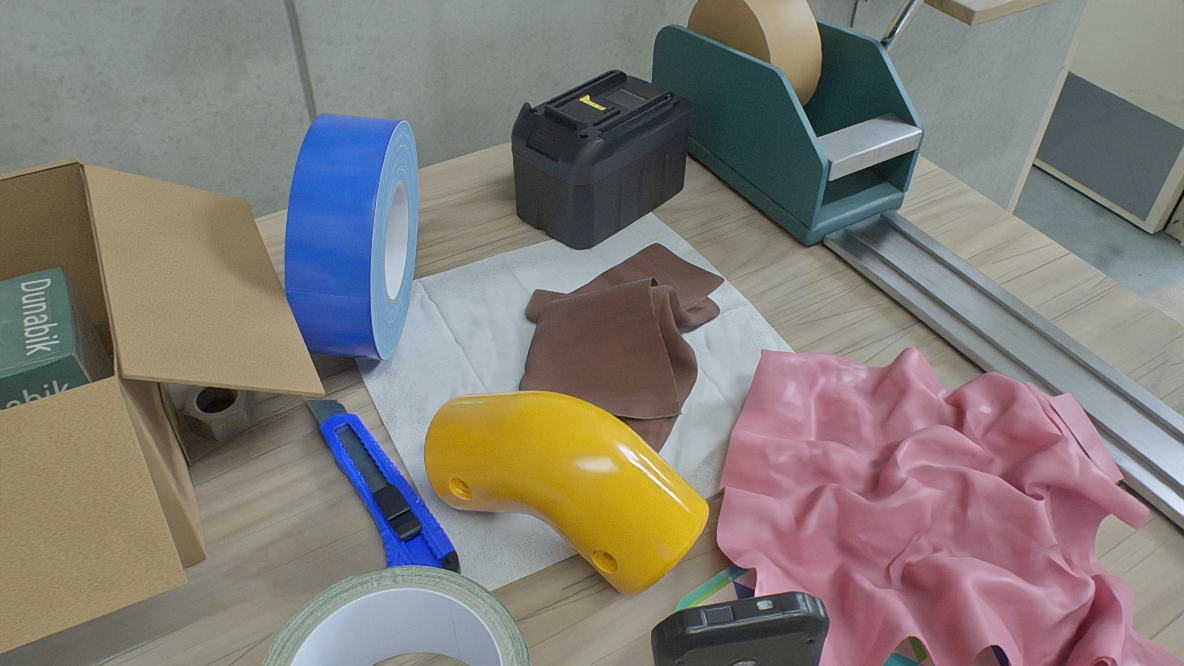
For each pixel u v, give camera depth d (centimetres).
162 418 47.1
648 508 42.7
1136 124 213.3
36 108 60.6
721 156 72.6
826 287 64.8
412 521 48.1
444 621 41.7
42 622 36.2
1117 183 222.9
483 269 65.6
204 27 63.3
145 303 42.9
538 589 46.9
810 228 66.1
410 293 62.5
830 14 95.7
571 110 65.5
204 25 63.3
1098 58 215.8
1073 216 226.3
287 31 66.6
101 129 63.8
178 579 38.1
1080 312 63.3
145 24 61.1
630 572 43.0
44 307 46.6
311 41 68.1
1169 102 204.8
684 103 69.1
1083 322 62.5
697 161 76.6
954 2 78.9
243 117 68.8
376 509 49.1
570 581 47.3
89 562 37.0
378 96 73.8
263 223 69.5
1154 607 46.5
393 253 59.3
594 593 46.8
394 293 57.5
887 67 66.6
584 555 44.2
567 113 65.2
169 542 38.1
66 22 58.5
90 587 36.9
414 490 51.4
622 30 82.8
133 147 65.7
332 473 52.2
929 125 117.9
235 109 68.1
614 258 66.7
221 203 54.2
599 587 47.1
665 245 68.0
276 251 67.0
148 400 44.1
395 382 57.4
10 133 60.7
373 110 74.4
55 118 61.7
